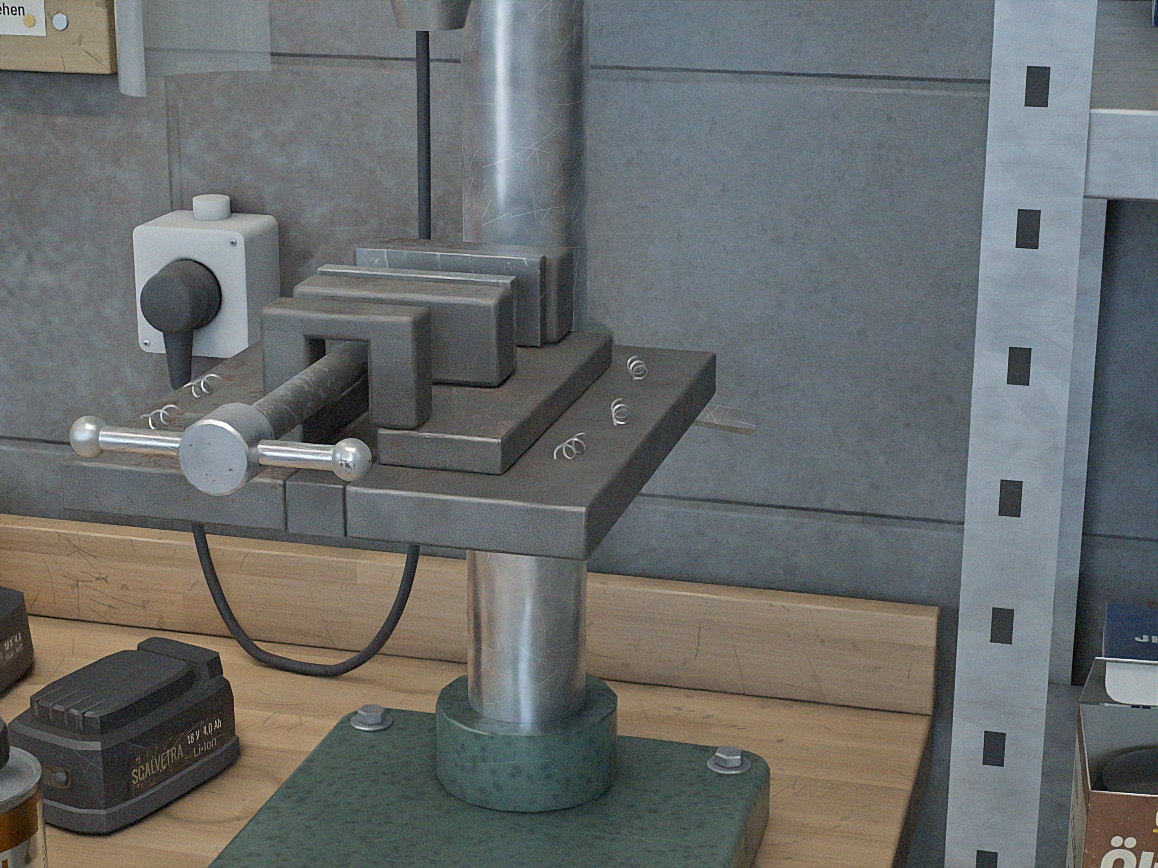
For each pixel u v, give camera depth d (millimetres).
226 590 1325
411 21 834
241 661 1300
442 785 1063
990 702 816
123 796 1086
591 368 884
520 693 1034
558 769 1031
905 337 1211
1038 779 819
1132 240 1163
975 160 1173
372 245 901
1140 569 1212
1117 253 1167
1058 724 1170
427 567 1285
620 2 1200
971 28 1154
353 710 1232
